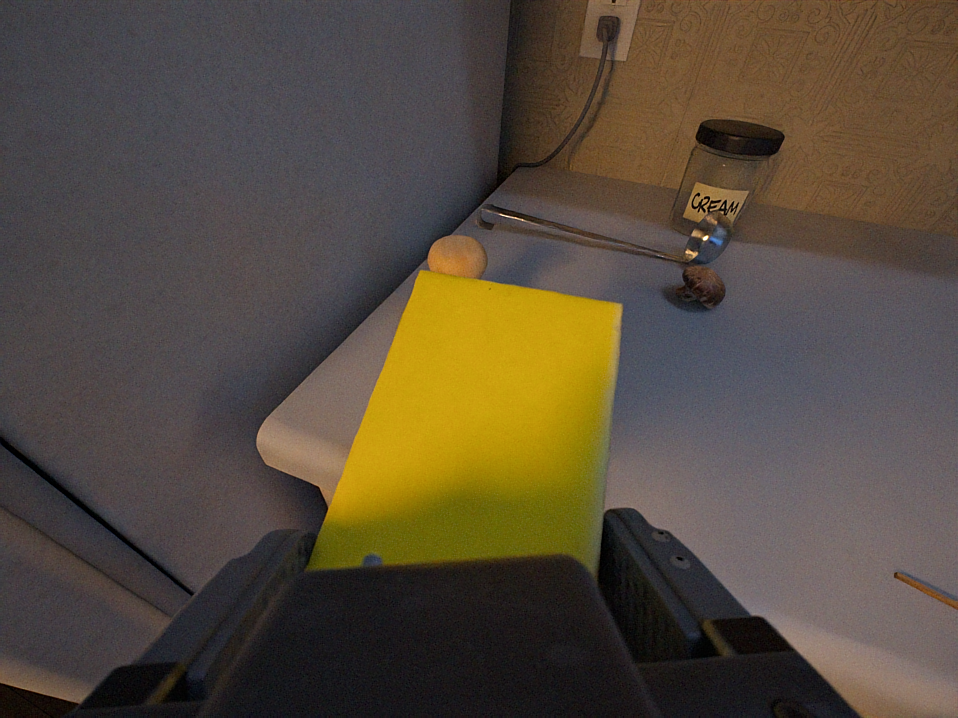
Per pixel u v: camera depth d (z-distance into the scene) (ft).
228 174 0.742
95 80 0.530
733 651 0.197
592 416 0.369
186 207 0.686
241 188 0.775
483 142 1.919
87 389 0.620
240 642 0.234
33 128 0.488
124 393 0.674
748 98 1.823
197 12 0.621
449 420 0.374
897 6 1.516
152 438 0.742
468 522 0.333
